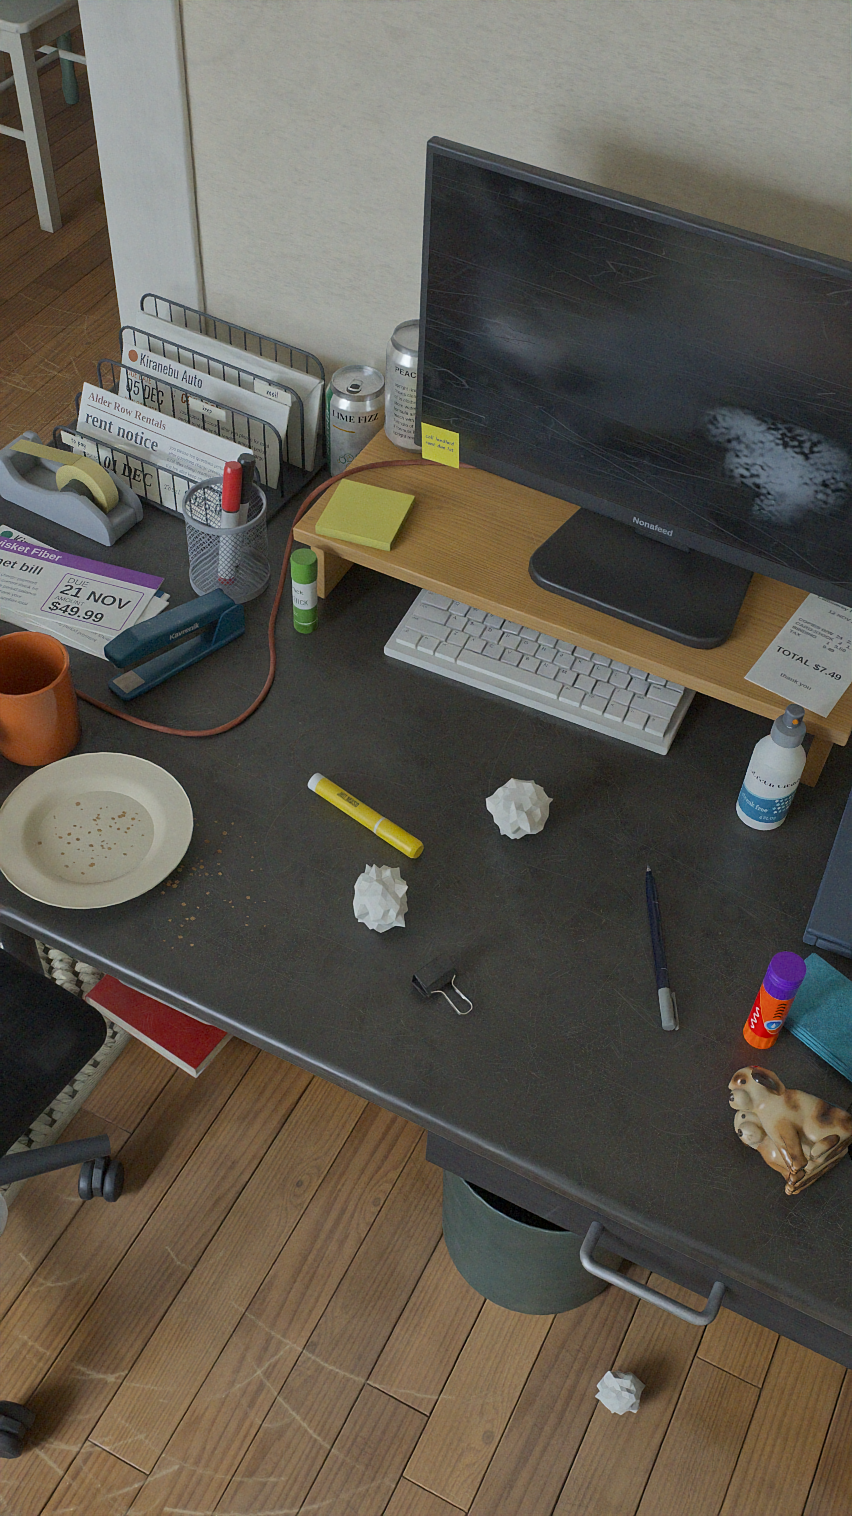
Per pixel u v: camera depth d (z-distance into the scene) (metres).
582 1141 1.095
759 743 1.253
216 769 1.318
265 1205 1.822
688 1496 1.623
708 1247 1.047
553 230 1.172
